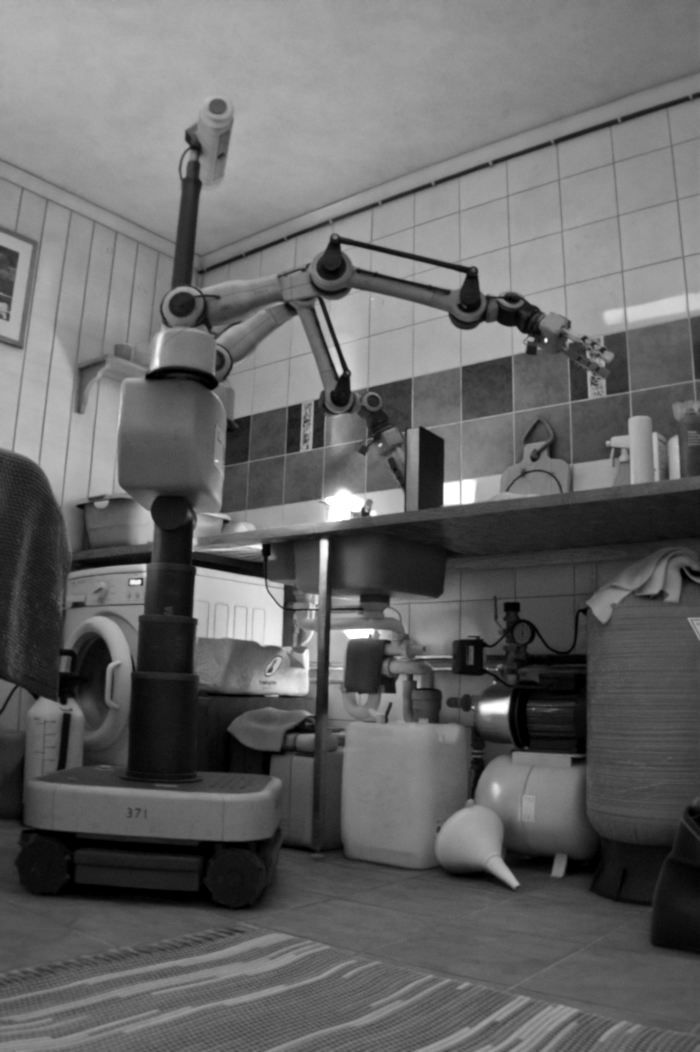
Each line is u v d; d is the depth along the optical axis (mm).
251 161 3205
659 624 1919
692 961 1421
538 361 2838
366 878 2125
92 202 3489
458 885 2066
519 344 2893
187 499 2118
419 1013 1180
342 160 3192
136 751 1975
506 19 2418
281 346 3591
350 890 1989
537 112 2855
